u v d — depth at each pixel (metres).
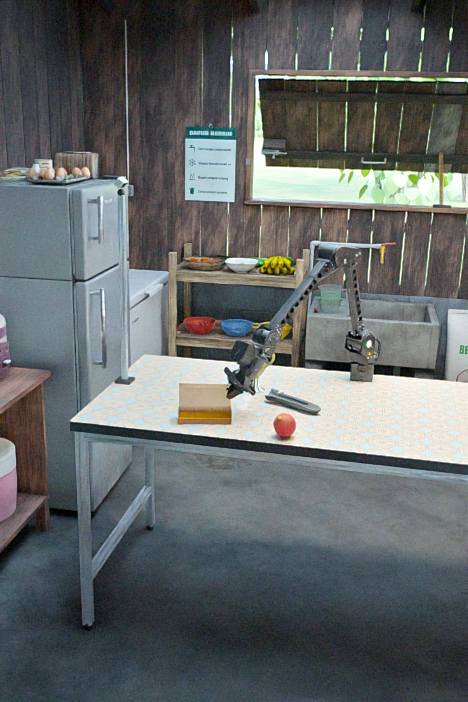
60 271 2.999
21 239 2.991
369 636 2.602
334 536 3.229
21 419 3.103
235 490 3.611
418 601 2.801
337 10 4.026
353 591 2.851
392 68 4.058
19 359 3.147
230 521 3.329
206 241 4.520
